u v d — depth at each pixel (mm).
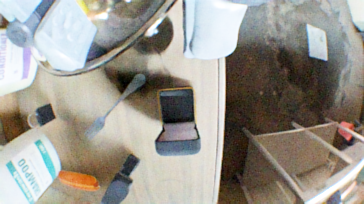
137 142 258
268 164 1093
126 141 257
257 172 1109
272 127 1235
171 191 292
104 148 261
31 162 170
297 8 925
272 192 1070
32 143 198
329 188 361
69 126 248
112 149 262
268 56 1070
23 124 245
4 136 158
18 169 124
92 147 261
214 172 281
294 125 1189
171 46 217
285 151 1067
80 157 268
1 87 103
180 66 225
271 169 1111
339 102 1195
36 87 220
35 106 232
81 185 256
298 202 401
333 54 1035
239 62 1079
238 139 1253
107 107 239
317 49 1039
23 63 154
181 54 220
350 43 968
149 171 276
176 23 207
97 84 228
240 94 1147
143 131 253
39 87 221
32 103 230
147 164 271
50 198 304
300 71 1098
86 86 228
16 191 91
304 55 1055
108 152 264
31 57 176
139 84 228
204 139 259
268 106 1179
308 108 1198
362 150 502
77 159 270
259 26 998
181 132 230
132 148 261
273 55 1063
